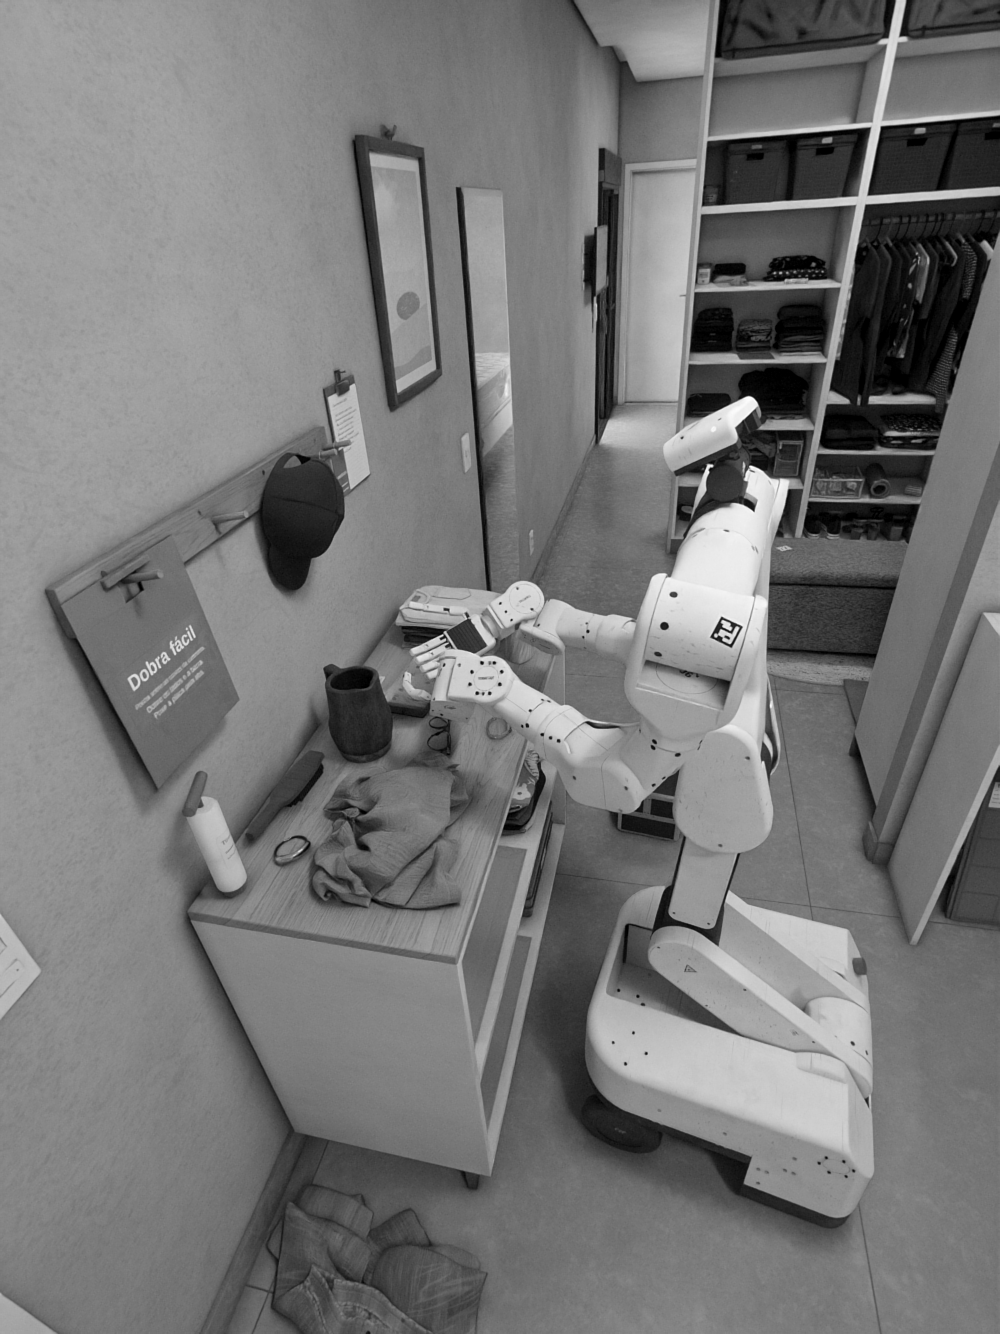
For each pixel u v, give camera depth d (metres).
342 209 1.500
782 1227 1.470
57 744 0.889
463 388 2.443
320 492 1.255
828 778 2.607
